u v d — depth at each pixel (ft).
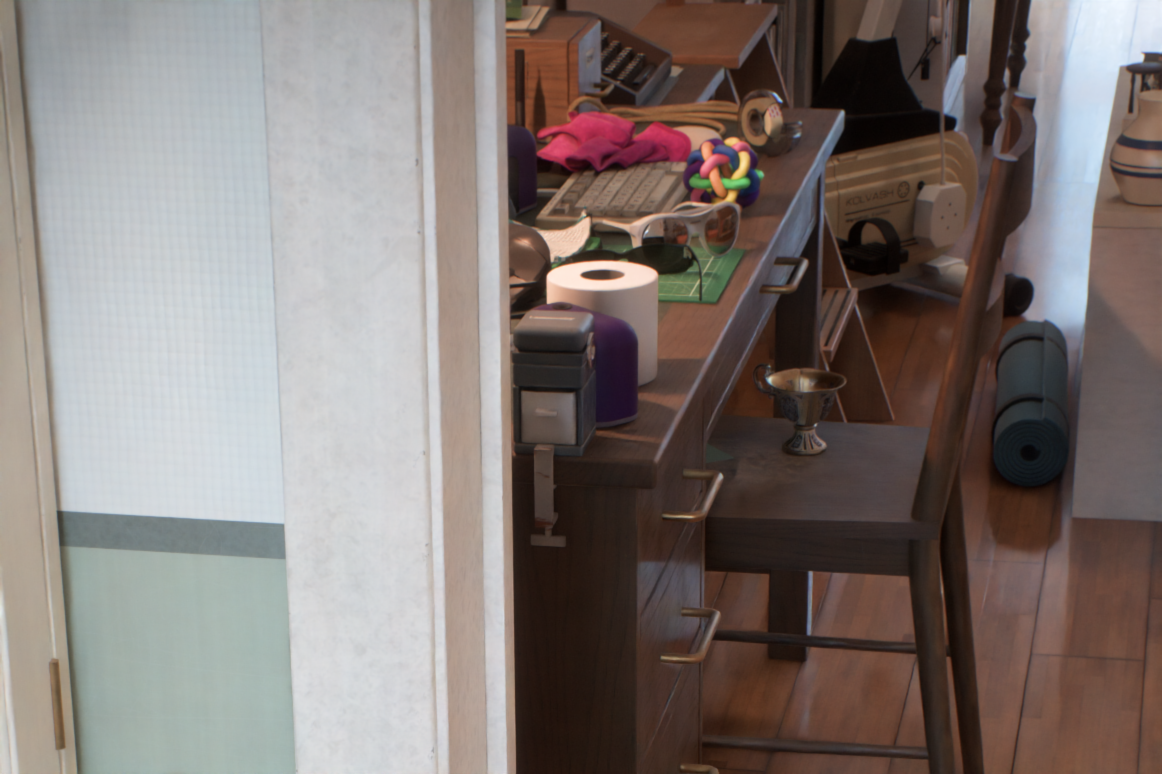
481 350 5.434
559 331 8.907
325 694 5.380
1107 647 14.250
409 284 5.066
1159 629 14.445
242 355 5.217
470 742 5.601
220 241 5.146
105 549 5.418
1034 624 14.539
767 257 11.163
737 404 17.853
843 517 11.445
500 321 5.409
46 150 5.149
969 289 11.013
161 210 5.147
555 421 9.011
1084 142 23.825
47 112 5.123
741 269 10.959
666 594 9.831
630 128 12.491
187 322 5.215
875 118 19.014
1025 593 14.919
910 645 12.749
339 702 5.390
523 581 9.297
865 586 15.055
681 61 15.596
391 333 5.094
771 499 11.652
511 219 11.366
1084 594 14.888
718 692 13.844
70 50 5.072
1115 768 12.990
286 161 5.004
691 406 9.593
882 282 19.661
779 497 11.672
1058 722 13.454
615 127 12.310
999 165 10.819
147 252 5.181
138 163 5.123
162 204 5.142
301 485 5.223
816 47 24.234
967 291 11.023
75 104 5.107
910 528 11.388
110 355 5.270
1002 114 24.827
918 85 23.856
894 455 12.107
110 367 5.278
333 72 4.942
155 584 5.424
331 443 5.199
